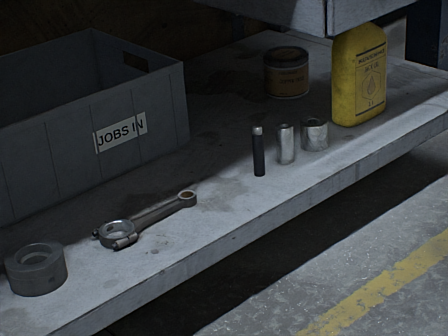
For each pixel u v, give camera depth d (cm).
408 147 150.2
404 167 173.5
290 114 159.4
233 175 139.3
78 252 121.9
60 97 162.6
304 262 145.6
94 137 134.8
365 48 146.0
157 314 135.8
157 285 116.7
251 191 134.0
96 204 134.1
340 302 134.9
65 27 168.4
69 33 169.5
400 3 133.3
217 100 168.2
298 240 152.0
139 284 114.3
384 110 157.6
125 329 133.1
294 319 132.0
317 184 135.1
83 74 164.5
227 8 141.2
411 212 157.6
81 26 170.9
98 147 135.9
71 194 135.5
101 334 132.4
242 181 137.2
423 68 175.3
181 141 148.6
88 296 112.1
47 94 160.4
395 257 144.9
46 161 130.0
